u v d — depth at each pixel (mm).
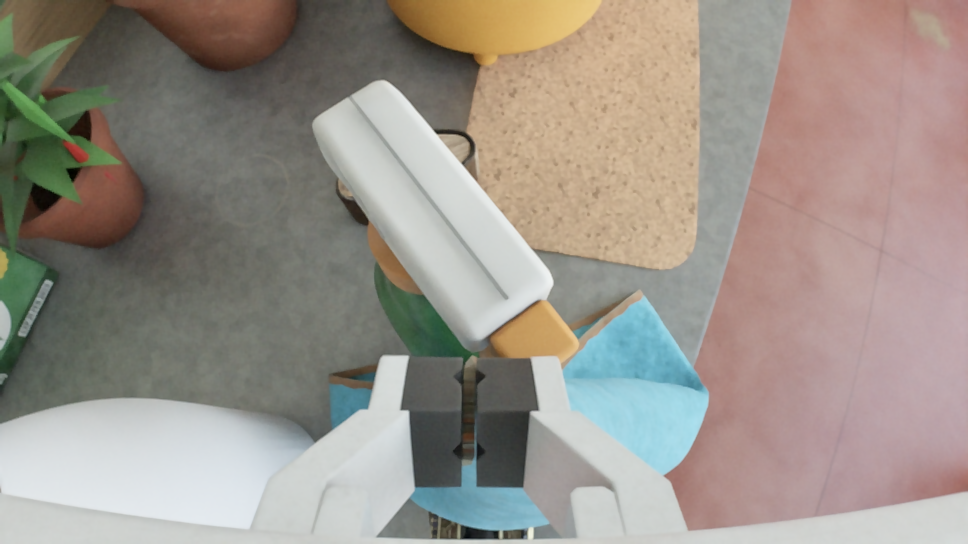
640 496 68
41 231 287
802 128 1282
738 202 367
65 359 344
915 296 1152
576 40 404
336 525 63
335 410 314
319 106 394
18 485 107
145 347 346
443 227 127
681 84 392
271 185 377
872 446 1058
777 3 420
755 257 1188
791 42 1360
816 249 1190
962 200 1222
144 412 170
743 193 369
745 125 385
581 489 69
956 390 1084
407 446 87
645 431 231
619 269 355
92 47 422
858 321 1139
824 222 1209
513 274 122
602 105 387
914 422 1068
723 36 409
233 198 375
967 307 1140
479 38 350
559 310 349
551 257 358
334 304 352
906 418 1072
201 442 184
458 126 387
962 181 1237
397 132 136
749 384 1108
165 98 402
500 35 345
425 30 362
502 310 121
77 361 343
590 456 75
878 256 1182
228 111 396
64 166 262
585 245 358
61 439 129
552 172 373
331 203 372
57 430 131
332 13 420
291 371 340
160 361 343
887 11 1402
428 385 91
